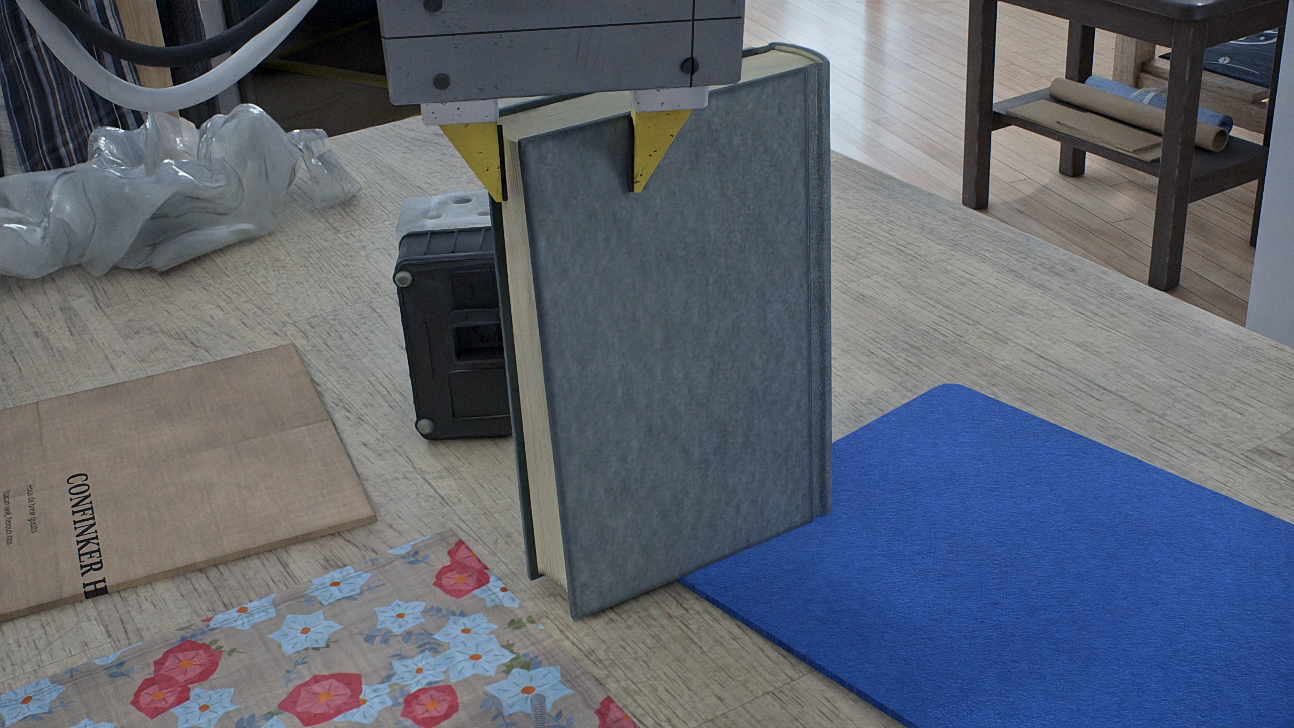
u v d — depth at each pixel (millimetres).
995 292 943
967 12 4345
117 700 646
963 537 710
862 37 4189
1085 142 2830
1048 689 614
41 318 992
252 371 900
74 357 939
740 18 525
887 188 1103
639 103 557
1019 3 2817
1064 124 2891
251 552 738
